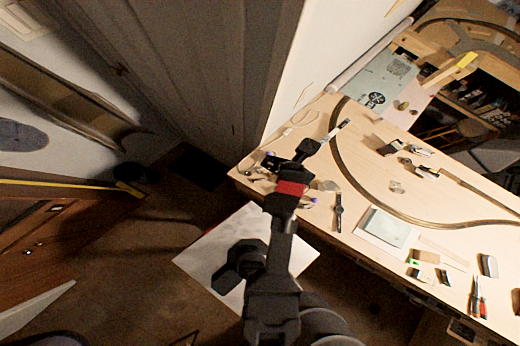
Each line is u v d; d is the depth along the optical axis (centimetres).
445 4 119.7
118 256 140.7
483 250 74.6
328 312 126.2
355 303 159.2
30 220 75.6
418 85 118.6
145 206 153.1
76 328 125.8
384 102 105.8
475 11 123.4
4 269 85.8
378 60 114.5
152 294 137.8
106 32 54.1
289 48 25.9
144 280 139.3
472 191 81.6
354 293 161.3
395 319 160.9
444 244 72.5
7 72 57.4
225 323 140.2
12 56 55.0
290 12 21.6
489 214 79.9
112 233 144.2
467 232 75.7
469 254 73.1
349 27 40.0
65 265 132.0
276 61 29.2
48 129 79.4
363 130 81.2
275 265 26.0
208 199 162.8
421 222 72.7
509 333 67.0
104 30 53.7
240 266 52.5
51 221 83.4
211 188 165.1
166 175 162.6
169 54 46.4
